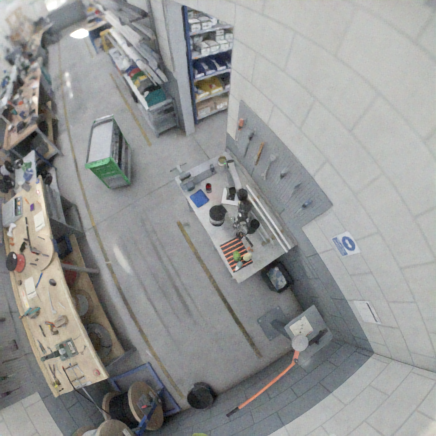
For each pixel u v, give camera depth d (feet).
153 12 4.843
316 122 2.769
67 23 18.461
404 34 0.924
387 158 1.962
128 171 9.114
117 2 5.745
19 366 3.397
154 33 5.527
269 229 5.778
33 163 7.530
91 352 4.586
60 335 4.682
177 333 7.455
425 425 1.246
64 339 4.653
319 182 3.479
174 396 6.584
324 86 2.226
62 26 18.380
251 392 5.719
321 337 4.890
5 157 6.545
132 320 7.577
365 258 3.181
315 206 3.878
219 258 8.394
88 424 4.093
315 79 2.278
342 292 4.415
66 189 9.447
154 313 7.691
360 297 3.764
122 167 8.333
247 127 4.616
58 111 11.537
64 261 7.138
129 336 7.362
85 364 4.459
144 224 8.841
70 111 11.416
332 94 2.196
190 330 7.499
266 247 5.620
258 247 5.621
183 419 5.656
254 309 7.750
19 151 8.306
